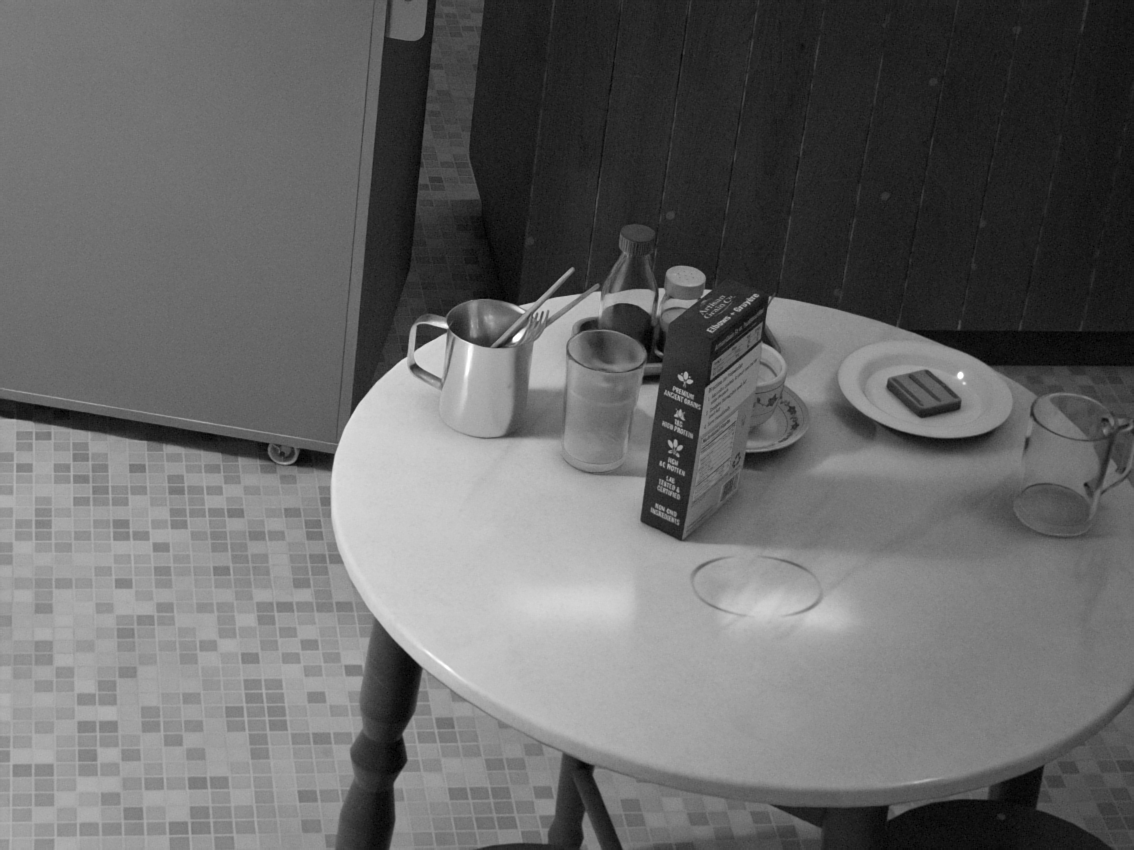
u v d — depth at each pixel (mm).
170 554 3712
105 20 3626
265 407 3831
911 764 2318
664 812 3352
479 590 2476
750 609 2485
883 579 2540
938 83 4039
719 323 2501
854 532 2600
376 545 2520
